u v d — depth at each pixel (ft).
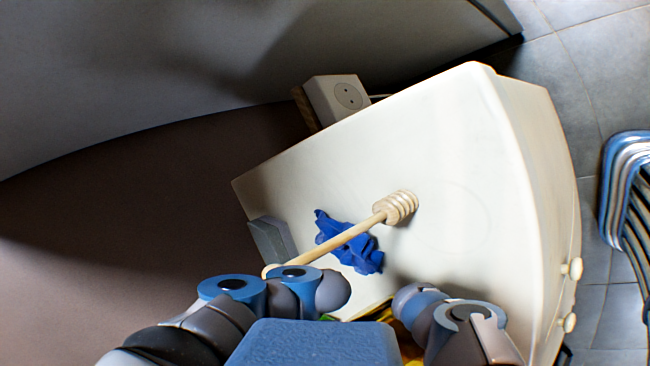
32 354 0.794
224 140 2.268
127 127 1.541
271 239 1.044
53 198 1.330
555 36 1.704
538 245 0.374
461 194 0.460
